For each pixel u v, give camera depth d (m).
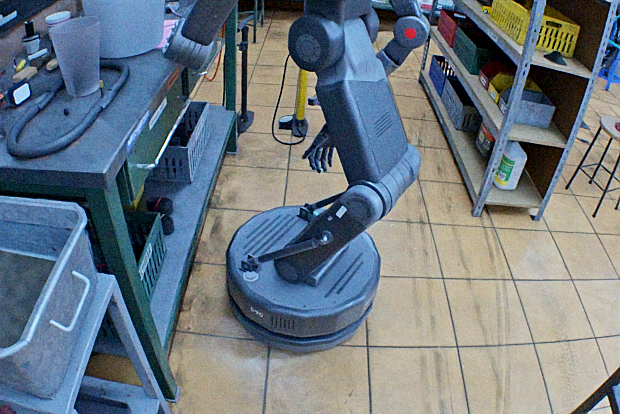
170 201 1.574
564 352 1.483
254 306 1.344
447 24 2.744
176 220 1.562
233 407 1.291
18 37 1.169
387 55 1.189
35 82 0.988
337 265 1.462
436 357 1.479
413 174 1.168
